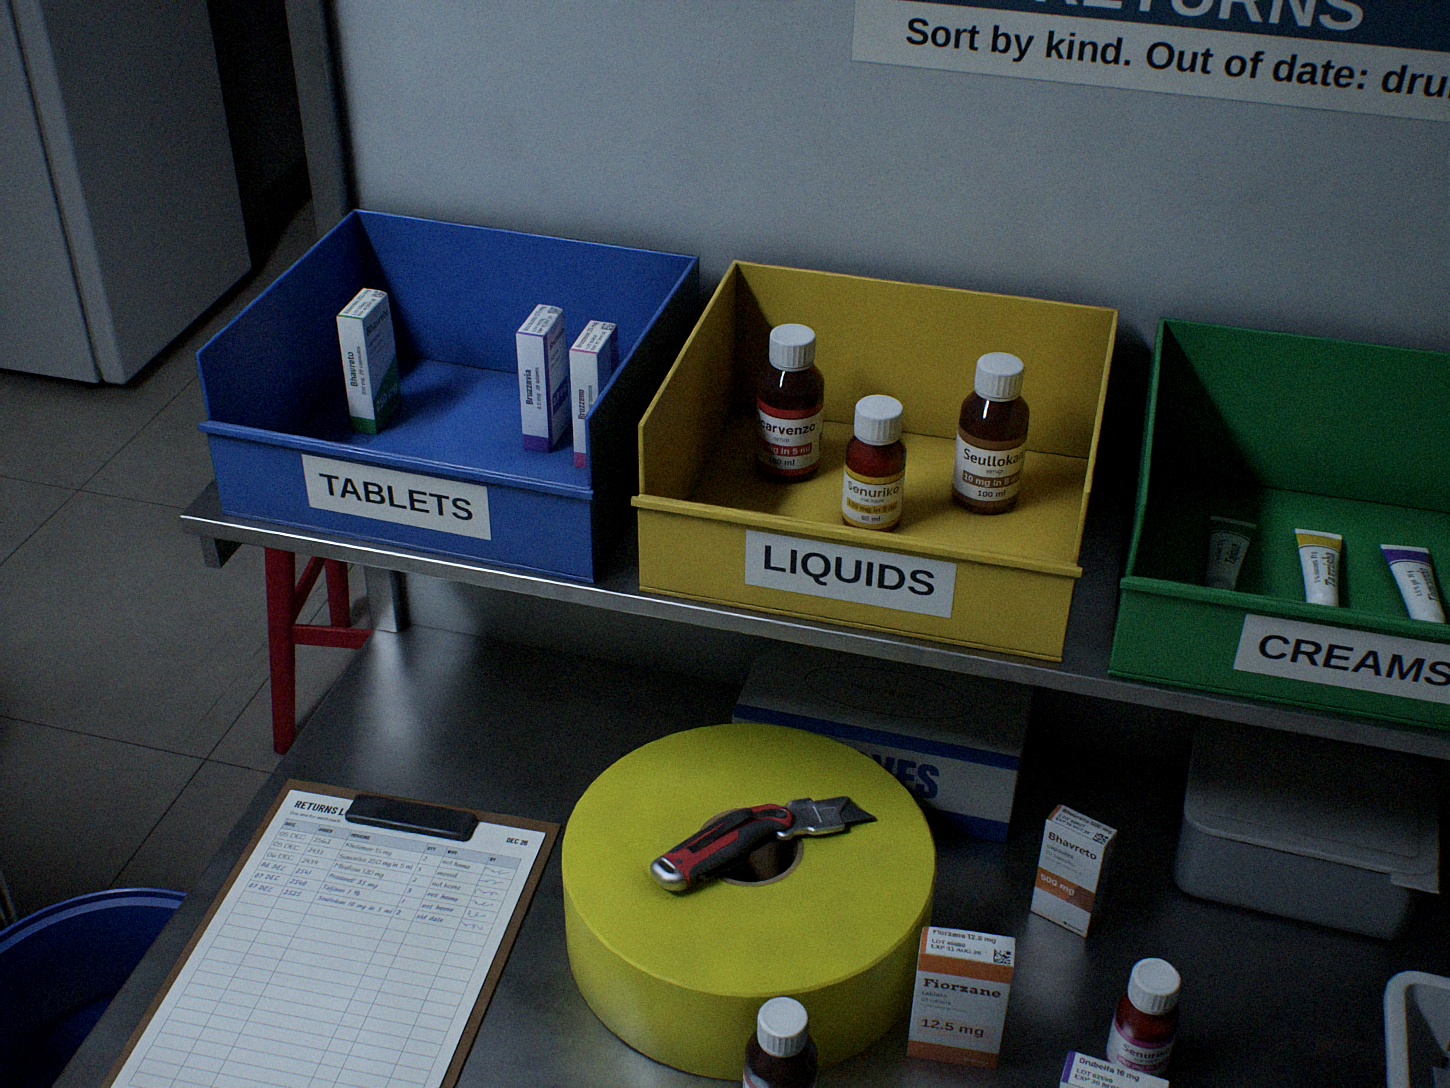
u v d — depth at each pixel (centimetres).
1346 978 120.8
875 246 118.9
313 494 113.1
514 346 130.0
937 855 130.2
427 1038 115.5
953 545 101.5
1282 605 97.0
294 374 122.3
